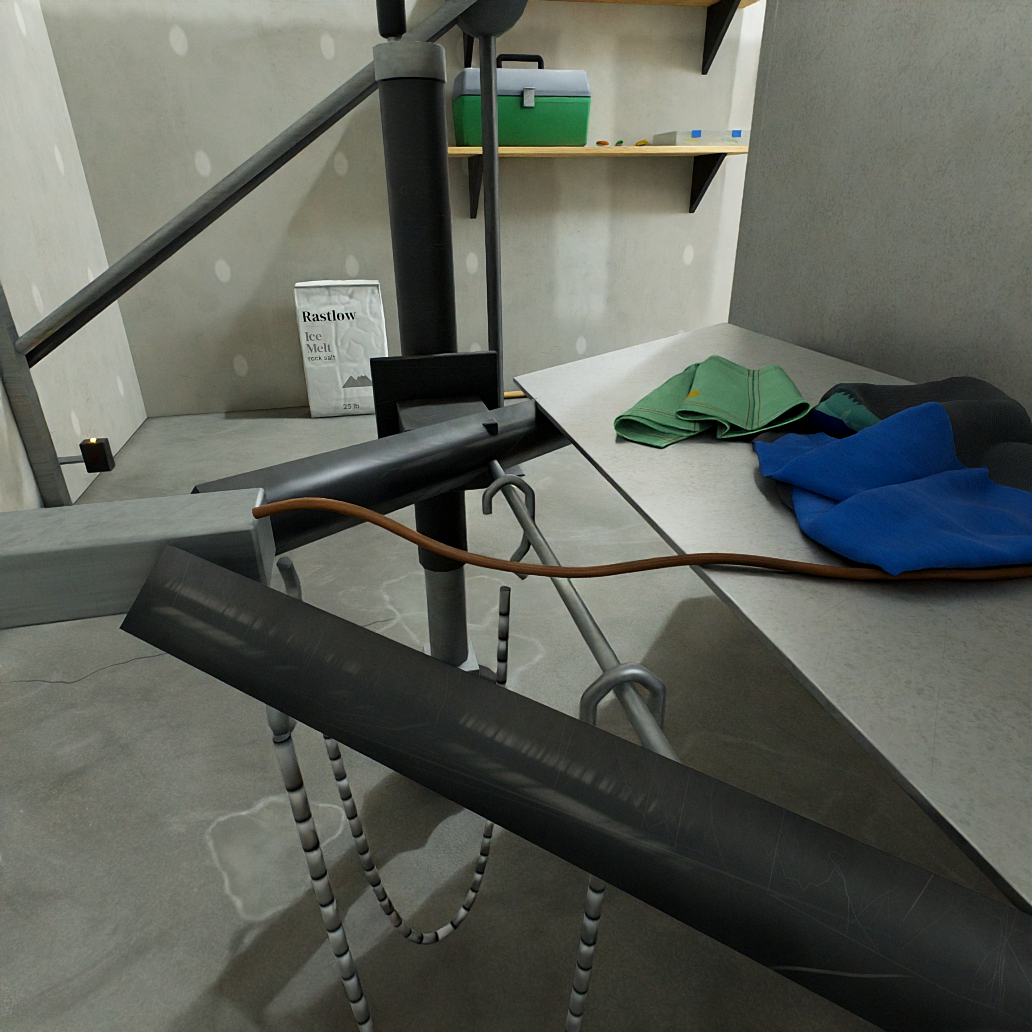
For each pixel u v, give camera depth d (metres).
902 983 0.188
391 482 0.483
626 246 2.487
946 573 0.341
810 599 0.330
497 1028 0.619
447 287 0.641
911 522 0.357
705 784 0.220
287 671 0.279
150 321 2.234
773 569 0.356
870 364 0.881
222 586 0.304
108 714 1.001
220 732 0.963
